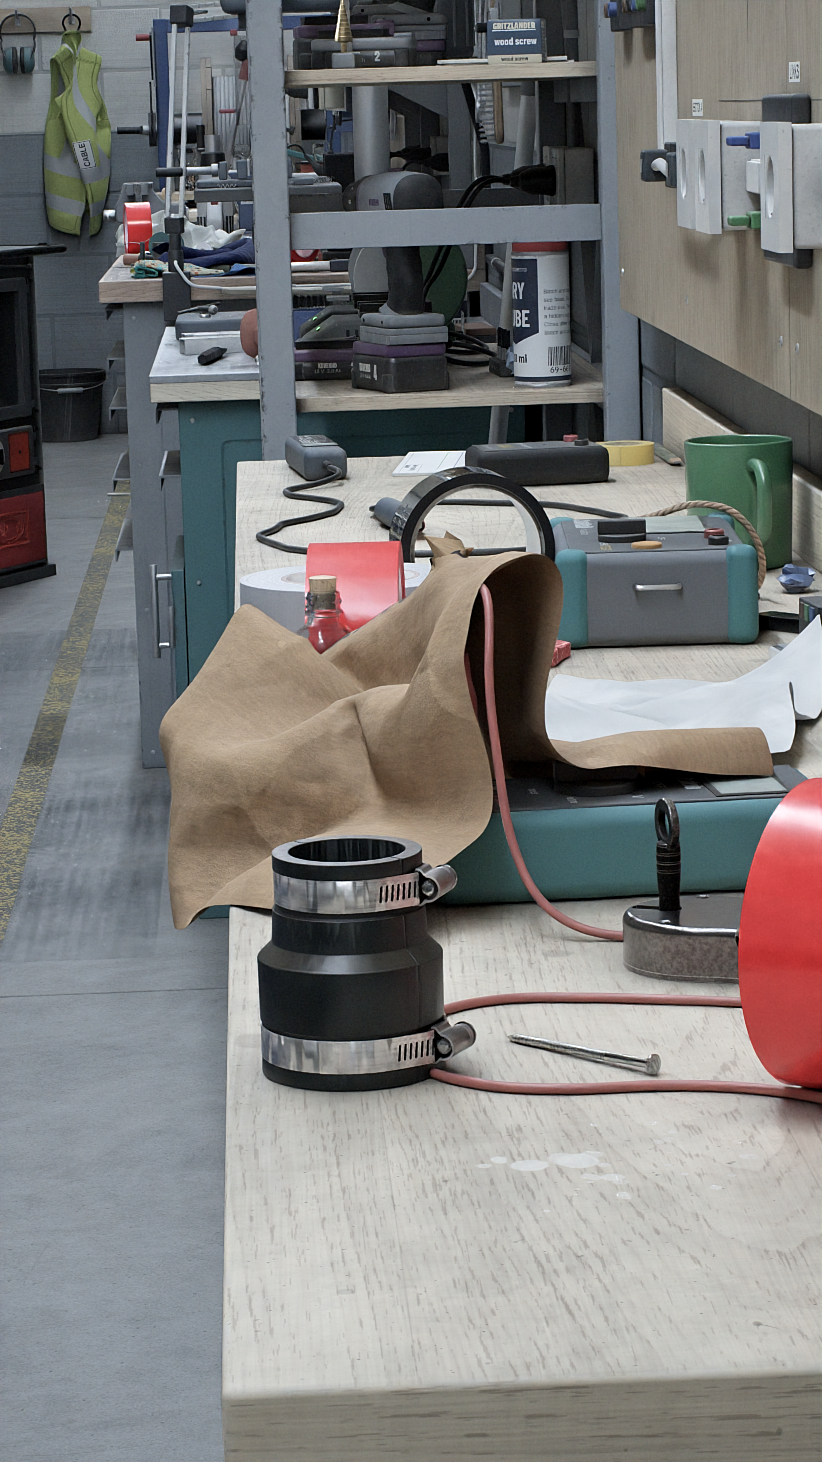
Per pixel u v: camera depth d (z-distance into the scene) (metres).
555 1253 1.128
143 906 5.579
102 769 6.750
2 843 6.092
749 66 2.803
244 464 3.642
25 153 13.556
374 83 4.170
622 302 3.826
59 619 8.763
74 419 13.431
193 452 5.361
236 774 1.679
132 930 5.419
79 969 5.183
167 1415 3.403
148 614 6.697
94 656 8.151
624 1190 1.191
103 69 13.517
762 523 2.675
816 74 2.478
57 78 13.438
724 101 2.956
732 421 3.301
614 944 1.536
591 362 4.461
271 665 1.718
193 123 13.088
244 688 1.718
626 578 2.348
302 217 4.008
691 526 2.466
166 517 6.670
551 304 4.089
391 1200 1.187
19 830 6.198
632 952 1.483
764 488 2.670
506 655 1.679
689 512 2.736
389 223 4.013
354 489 3.375
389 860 1.317
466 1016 1.423
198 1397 3.448
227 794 1.683
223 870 1.689
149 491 6.659
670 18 3.261
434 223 4.015
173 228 6.560
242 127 12.971
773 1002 1.256
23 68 13.413
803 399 2.591
